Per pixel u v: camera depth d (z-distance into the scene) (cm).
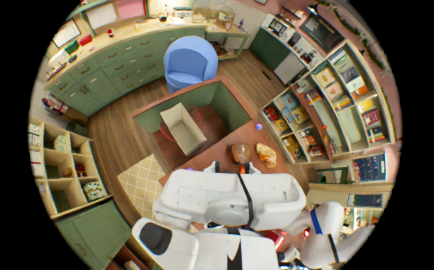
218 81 62.6
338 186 103.0
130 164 105.6
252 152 53.3
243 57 242.8
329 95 82.7
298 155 152.0
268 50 228.9
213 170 18.6
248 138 55.3
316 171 191.4
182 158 72.7
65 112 54.8
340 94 72.1
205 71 64.6
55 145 34.8
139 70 107.3
